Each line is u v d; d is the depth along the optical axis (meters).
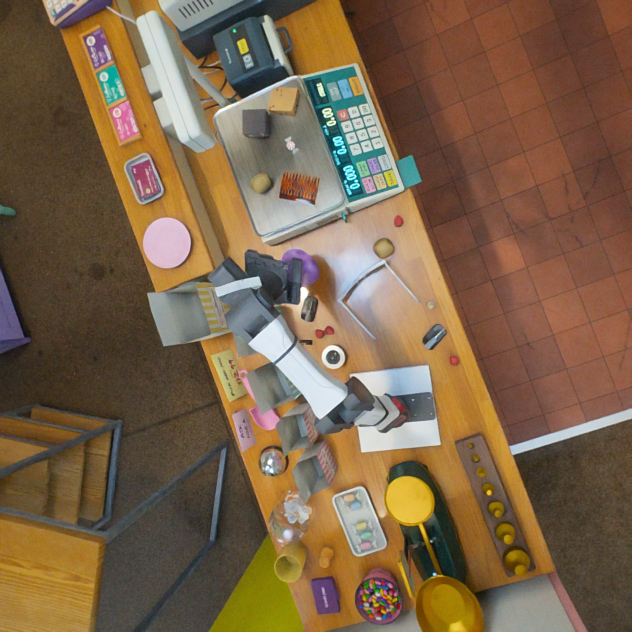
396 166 1.235
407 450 1.280
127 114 1.226
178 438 2.385
